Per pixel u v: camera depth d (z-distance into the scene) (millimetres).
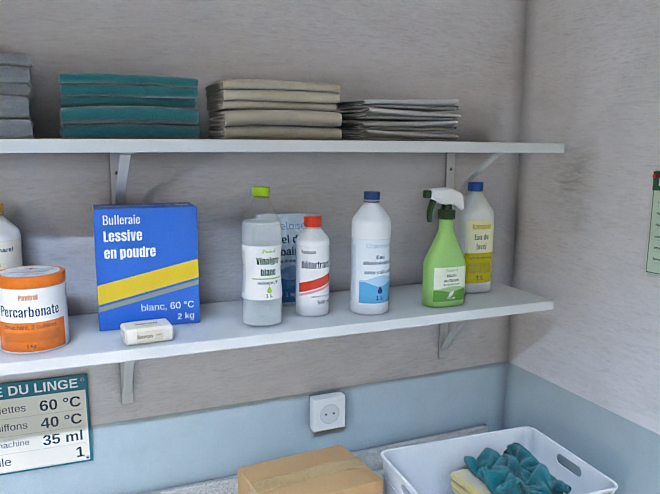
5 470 1309
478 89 1623
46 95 1232
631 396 1410
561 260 1587
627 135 1379
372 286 1327
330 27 1440
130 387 1371
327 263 1323
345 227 1537
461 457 1492
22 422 1308
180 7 1305
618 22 1379
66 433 1347
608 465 1481
